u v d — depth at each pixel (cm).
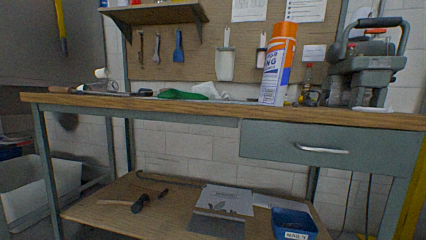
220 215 88.6
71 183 124.2
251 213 93.3
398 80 88.7
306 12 90.2
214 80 109.0
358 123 43.4
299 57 95.2
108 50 125.9
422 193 84.8
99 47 120.2
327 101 65.3
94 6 114.0
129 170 137.1
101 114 65.2
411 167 44.1
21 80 81.5
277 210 87.0
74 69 104.9
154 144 132.2
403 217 89.8
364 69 51.3
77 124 147.0
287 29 45.6
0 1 72.7
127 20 106.4
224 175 123.0
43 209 95.2
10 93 91.1
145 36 114.3
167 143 129.2
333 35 89.5
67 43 99.8
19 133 107.5
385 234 48.8
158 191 106.8
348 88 62.4
